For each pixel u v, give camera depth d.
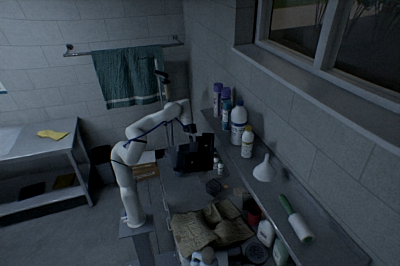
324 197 1.049
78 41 2.515
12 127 2.711
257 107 1.454
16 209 2.633
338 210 0.987
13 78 2.530
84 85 2.746
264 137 1.444
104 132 3.105
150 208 1.765
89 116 2.942
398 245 0.796
